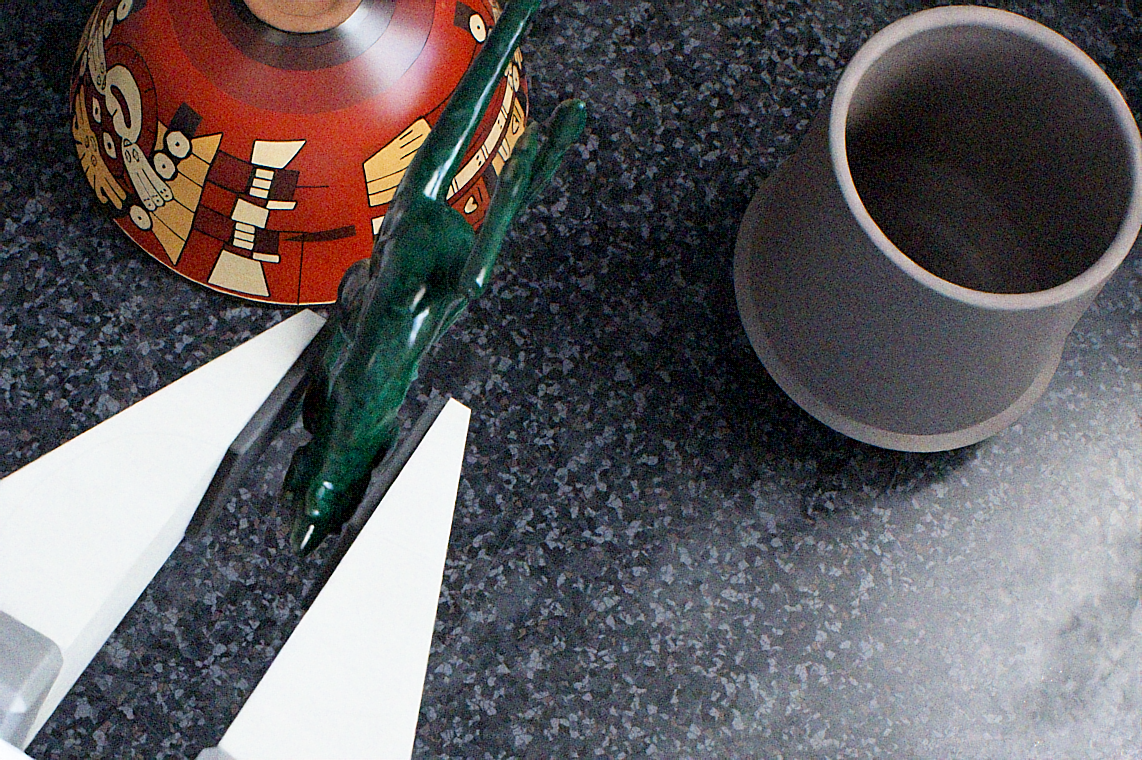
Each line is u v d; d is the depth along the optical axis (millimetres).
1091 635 622
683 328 639
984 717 618
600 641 622
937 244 633
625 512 629
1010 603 624
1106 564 626
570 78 654
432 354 638
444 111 315
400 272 302
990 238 626
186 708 620
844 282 551
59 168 649
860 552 627
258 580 626
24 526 269
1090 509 629
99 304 641
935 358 556
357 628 280
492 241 293
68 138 651
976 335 540
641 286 641
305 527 302
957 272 631
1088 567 626
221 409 296
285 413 317
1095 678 620
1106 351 638
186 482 285
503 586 625
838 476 631
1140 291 641
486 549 627
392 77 588
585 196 647
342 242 616
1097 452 632
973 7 539
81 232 645
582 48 655
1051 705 618
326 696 271
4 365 638
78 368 638
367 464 308
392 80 588
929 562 626
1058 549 627
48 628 261
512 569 626
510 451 632
